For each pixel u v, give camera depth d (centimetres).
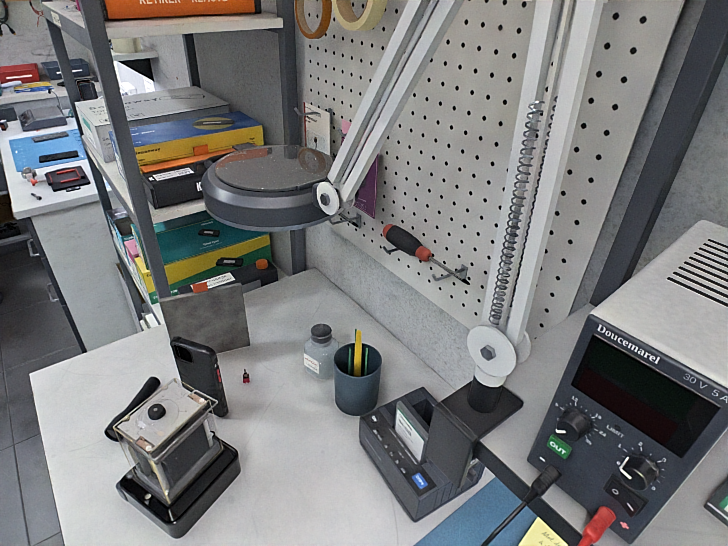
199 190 89.4
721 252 31.6
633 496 26.9
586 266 51.0
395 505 63.5
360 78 72.2
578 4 21.5
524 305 30.6
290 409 76.4
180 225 108.1
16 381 190.8
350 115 77.5
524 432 36.6
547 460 32.0
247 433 72.3
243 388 79.8
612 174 45.3
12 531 140.6
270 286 104.4
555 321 56.9
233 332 85.0
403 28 30.0
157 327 91.7
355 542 59.2
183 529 58.2
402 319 88.7
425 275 75.2
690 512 31.3
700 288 27.9
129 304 185.6
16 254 270.1
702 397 22.0
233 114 107.3
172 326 79.0
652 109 42.2
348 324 94.6
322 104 83.3
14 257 267.4
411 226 74.0
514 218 28.0
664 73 40.4
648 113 42.6
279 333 91.6
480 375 35.3
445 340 79.8
